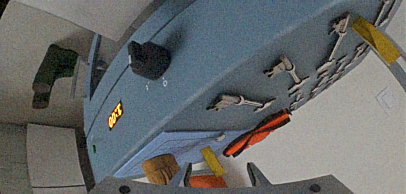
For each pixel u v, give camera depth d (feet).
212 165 0.847
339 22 0.312
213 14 0.375
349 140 1.372
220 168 0.844
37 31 0.704
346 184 1.277
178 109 0.365
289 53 0.382
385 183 1.047
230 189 0.224
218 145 1.069
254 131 1.023
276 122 1.008
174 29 0.431
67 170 2.172
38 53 1.009
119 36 0.331
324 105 1.550
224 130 0.784
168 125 0.404
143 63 0.335
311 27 0.309
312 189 0.206
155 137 0.428
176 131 0.466
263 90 0.540
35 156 1.297
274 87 0.572
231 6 0.356
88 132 0.684
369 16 0.384
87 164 4.152
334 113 1.491
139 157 0.485
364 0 0.269
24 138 1.157
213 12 0.377
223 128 0.736
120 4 0.249
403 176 0.935
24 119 1.272
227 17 0.353
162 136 0.427
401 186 0.908
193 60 0.368
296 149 1.596
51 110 2.123
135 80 0.470
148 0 0.289
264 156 1.722
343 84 1.488
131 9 0.283
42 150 1.636
